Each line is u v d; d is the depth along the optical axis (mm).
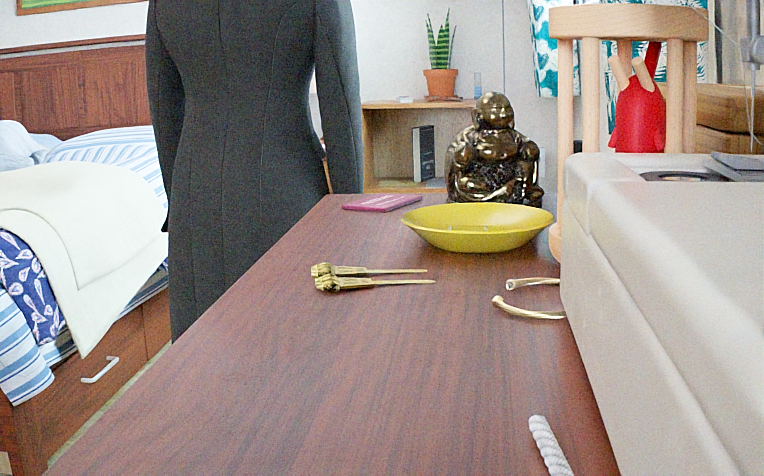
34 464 1624
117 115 3390
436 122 3275
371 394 321
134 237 2068
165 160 1443
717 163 340
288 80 1302
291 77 1301
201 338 392
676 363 167
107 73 3352
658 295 183
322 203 754
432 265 518
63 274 1753
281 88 1304
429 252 553
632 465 207
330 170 1361
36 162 2568
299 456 270
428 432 286
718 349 137
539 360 350
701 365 145
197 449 276
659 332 182
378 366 350
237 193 1315
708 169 358
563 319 404
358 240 596
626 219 235
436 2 3178
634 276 212
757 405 114
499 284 470
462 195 650
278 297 458
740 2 965
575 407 300
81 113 3413
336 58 1275
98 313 1880
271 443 280
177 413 305
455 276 491
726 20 1031
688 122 483
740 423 121
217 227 1331
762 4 883
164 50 1367
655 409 183
